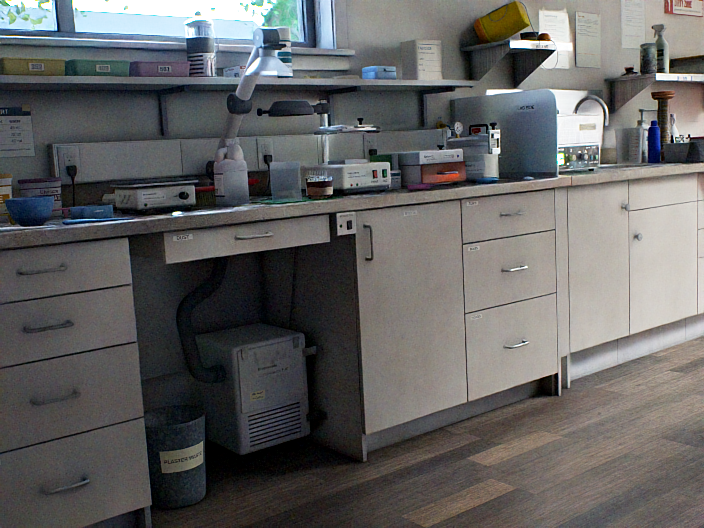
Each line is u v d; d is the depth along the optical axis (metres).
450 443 3.023
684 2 4.982
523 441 3.005
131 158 2.864
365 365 2.833
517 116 3.555
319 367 3.020
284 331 3.024
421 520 2.417
